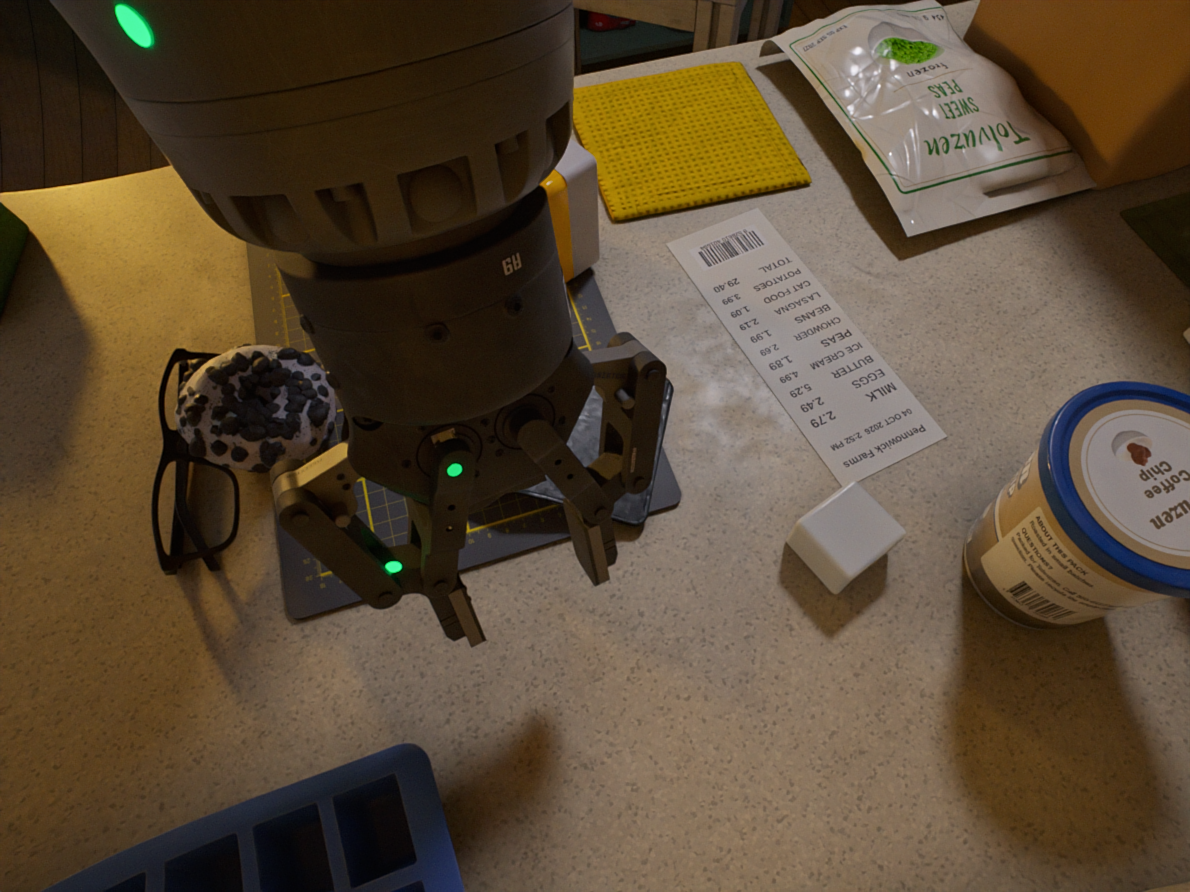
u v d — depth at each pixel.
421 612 0.376
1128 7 0.469
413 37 0.127
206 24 0.120
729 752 0.344
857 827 0.329
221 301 0.473
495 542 0.390
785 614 0.375
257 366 0.394
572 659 0.365
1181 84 0.451
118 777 0.338
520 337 0.190
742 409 0.434
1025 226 0.504
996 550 0.349
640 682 0.359
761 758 0.343
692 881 0.319
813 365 0.448
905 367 0.448
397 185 0.144
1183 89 0.453
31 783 0.338
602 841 0.327
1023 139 0.502
